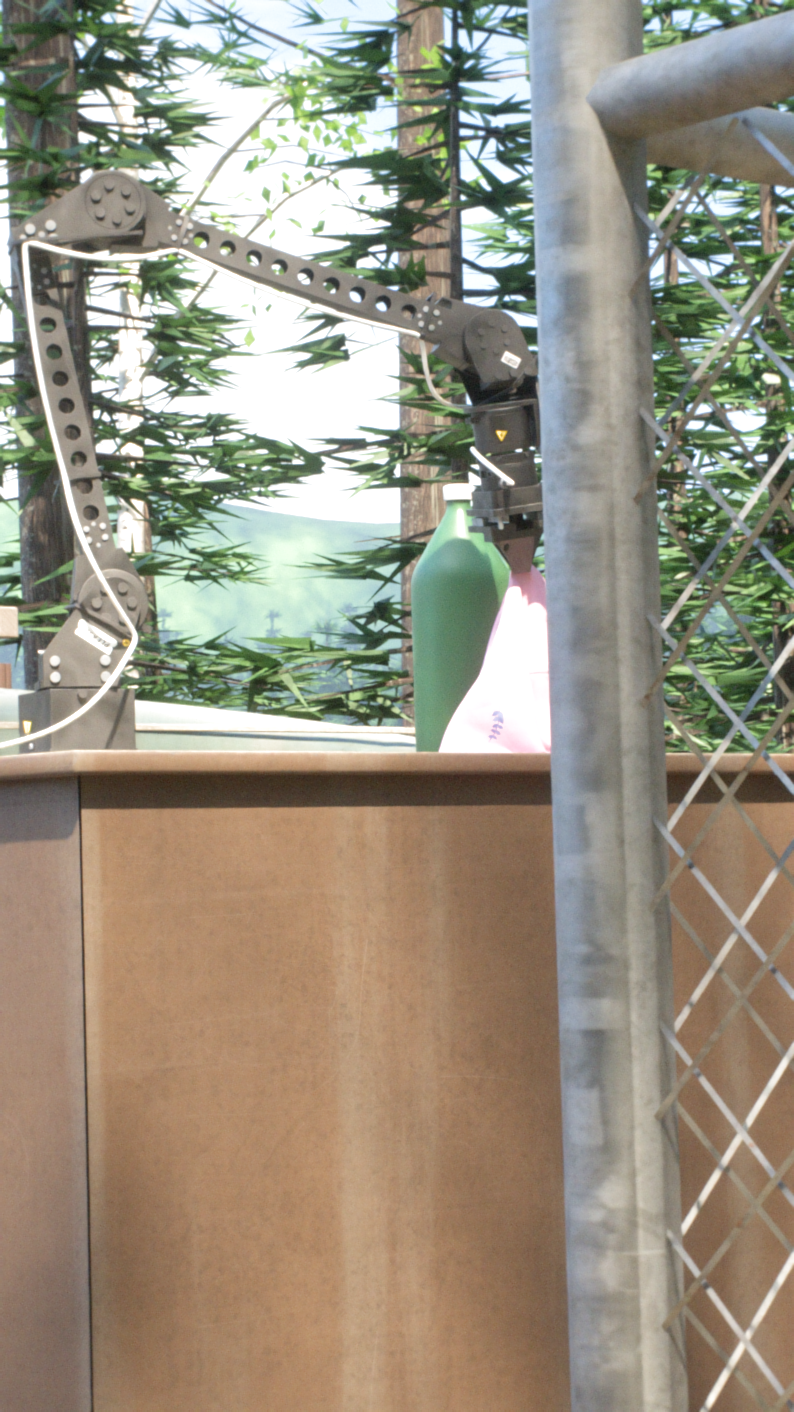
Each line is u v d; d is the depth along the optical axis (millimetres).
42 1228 2625
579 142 1305
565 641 1303
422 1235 2808
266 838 2716
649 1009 1292
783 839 3148
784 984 1244
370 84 12531
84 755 2571
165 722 5326
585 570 1298
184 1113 2643
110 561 3091
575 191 1305
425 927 2830
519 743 3144
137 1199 2607
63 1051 2606
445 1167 2830
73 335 13404
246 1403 2670
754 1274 3086
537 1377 2890
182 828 2657
